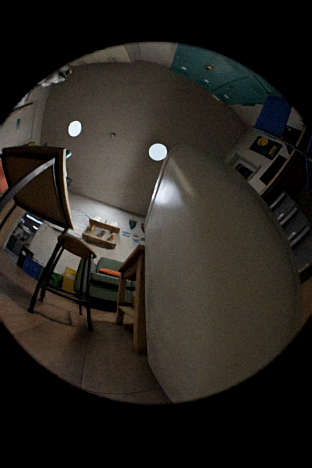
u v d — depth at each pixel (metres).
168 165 0.197
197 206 0.092
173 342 0.061
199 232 0.081
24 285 0.233
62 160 0.343
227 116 0.882
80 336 0.150
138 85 0.606
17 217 0.915
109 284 0.919
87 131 1.190
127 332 0.324
